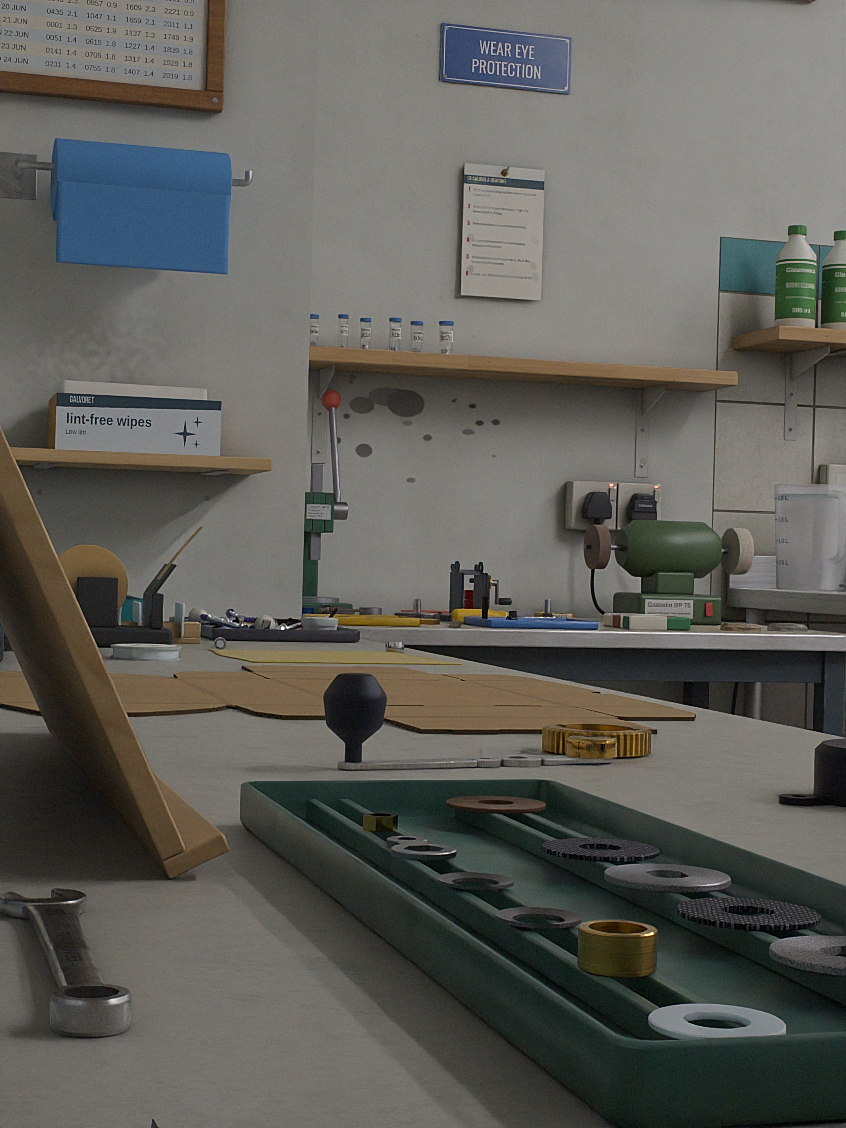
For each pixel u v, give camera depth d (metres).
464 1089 0.337
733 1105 0.315
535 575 3.227
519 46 3.208
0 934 0.460
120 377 2.408
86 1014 0.364
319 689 1.289
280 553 2.469
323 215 3.117
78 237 2.271
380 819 0.582
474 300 3.192
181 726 1.019
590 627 2.677
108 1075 0.339
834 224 3.385
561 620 2.801
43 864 0.563
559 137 3.234
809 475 3.373
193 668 1.529
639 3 3.274
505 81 3.201
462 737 1.002
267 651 1.812
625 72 3.268
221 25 2.421
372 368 3.067
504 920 0.438
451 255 3.180
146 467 2.330
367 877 0.476
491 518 3.204
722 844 0.541
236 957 0.441
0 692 1.183
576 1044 0.330
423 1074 0.346
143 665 1.550
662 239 3.290
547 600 2.977
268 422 2.463
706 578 3.318
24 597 0.636
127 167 2.286
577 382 3.206
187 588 2.434
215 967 0.430
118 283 2.406
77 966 0.404
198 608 2.290
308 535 3.015
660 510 3.256
